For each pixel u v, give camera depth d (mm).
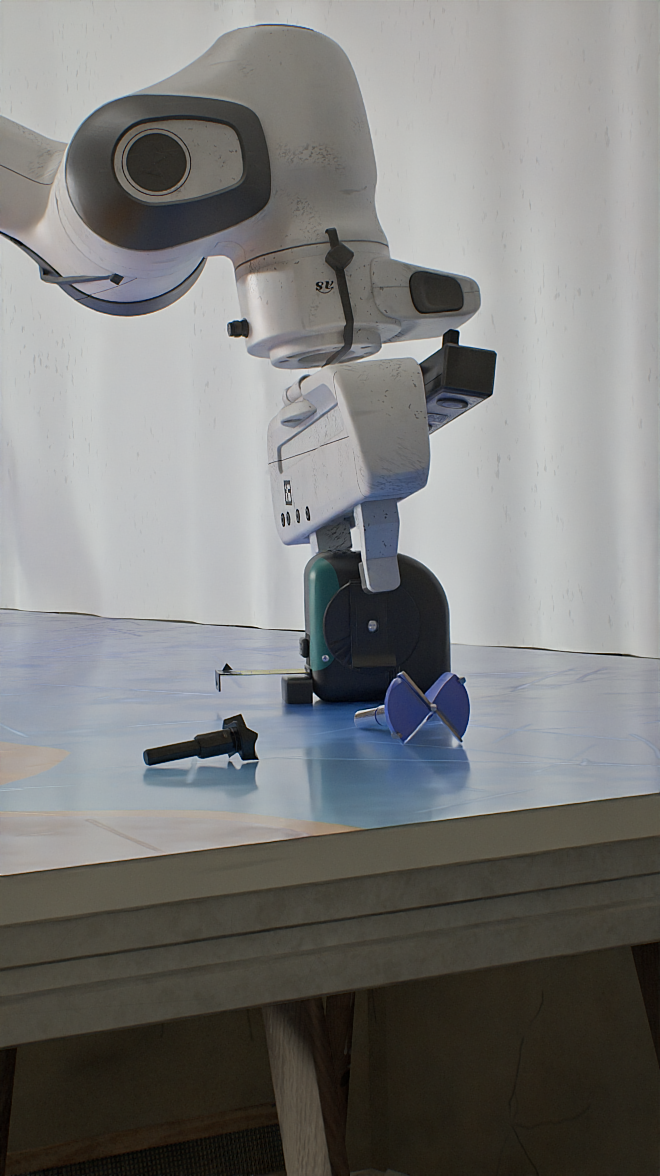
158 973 1120
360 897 1164
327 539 1713
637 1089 3321
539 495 1995
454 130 2030
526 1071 3475
